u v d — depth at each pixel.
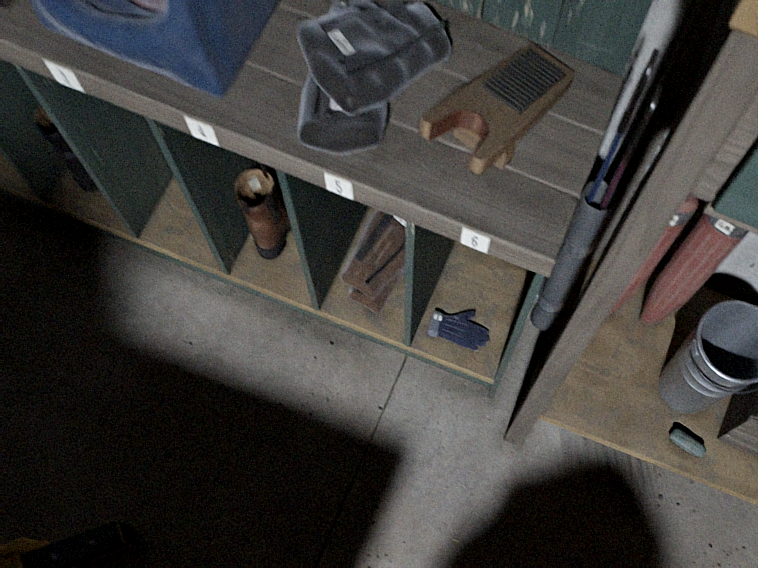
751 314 0.896
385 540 1.110
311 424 1.141
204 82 0.700
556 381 0.864
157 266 1.176
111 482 1.087
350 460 1.134
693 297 1.072
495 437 1.169
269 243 1.072
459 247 1.155
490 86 0.698
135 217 1.070
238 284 1.163
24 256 1.156
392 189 0.717
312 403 1.149
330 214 0.972
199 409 1.127
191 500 1.093
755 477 1.014
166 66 0.679
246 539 1.088
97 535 1.011
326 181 0.729
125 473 1.092
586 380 1.022
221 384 1.141
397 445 1.148
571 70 0.749
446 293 1.133
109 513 1.076
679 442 0.987
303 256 0.940
